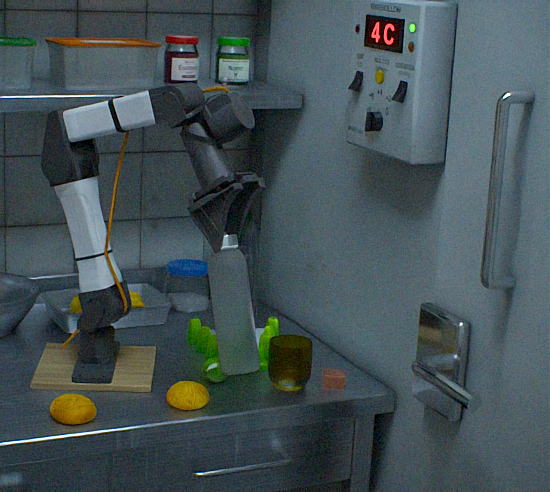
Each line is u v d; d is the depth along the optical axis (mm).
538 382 1546
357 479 2081
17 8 2265
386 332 2062
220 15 2457
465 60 1655
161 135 2466
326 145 2226
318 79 2239
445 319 1703
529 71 1522
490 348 1643
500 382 1625
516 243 1573
